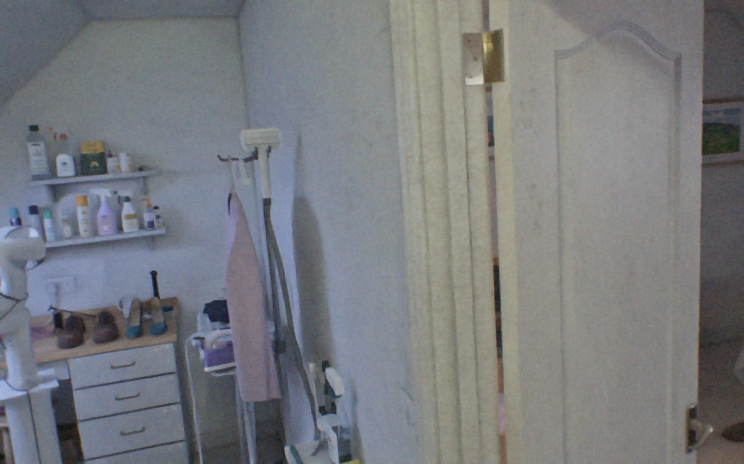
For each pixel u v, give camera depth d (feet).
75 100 10.025
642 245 3.903
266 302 11.412
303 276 7.108
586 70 3.381
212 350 7.564
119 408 9.182
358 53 3.934
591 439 3.740
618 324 3.812
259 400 5.994
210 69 10.565
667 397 4.297
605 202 3.607
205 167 10.763
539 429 3.397
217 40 10.533
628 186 3.743
